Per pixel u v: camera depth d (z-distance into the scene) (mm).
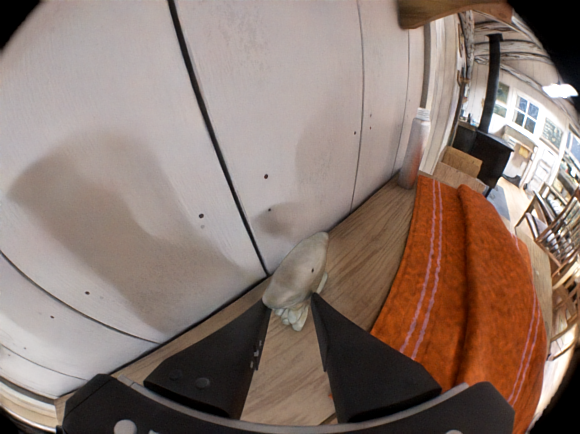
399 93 176
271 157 122
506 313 63
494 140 740
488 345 61
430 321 116
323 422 86
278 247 192
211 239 129
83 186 55
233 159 105
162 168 81
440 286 136
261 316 83
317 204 193
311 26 70
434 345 98
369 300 156
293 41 74
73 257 63
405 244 192
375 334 127
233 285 180
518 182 1032
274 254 195
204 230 121
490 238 127
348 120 147
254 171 120
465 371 59
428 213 214
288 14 58
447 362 80
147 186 80
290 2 52
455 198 213
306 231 211
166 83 57
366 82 130
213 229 125
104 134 51
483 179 1071
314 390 107
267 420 93
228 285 174
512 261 87
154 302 124
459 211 185
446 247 166
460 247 156
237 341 59
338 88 117
